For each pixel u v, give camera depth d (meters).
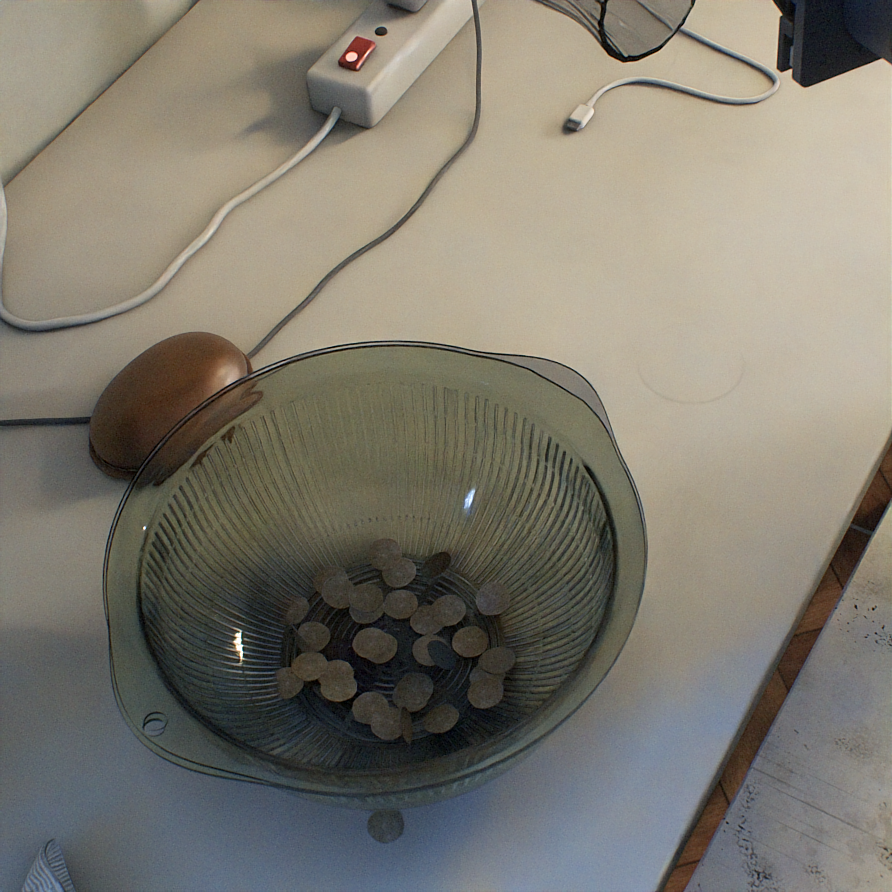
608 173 1.015
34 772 0.775
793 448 0.869
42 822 0.758
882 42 0.649
